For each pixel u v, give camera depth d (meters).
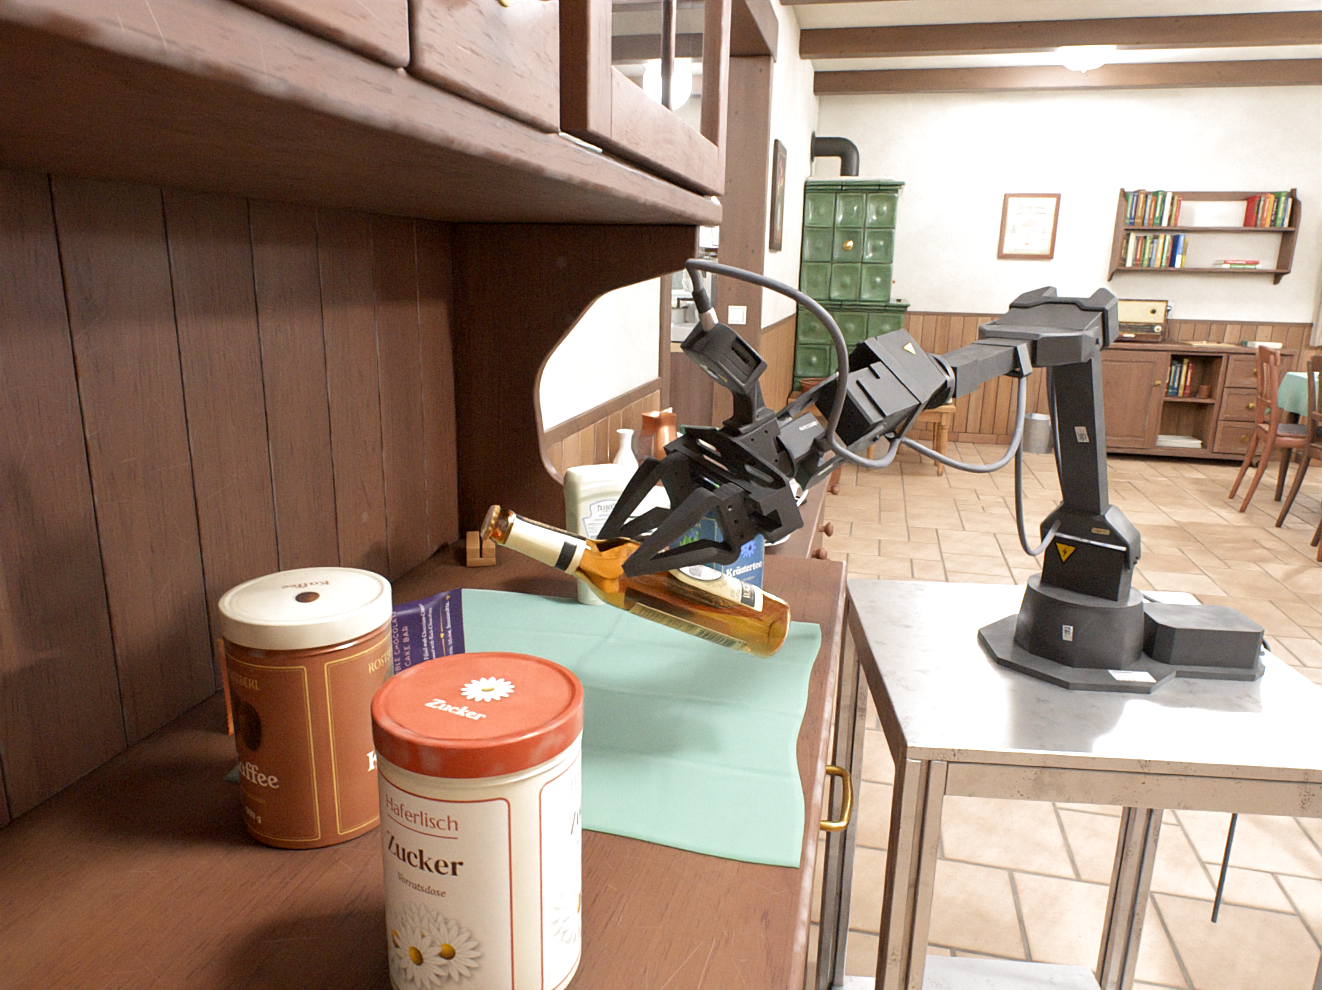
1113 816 2.188
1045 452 6.623
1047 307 0.880
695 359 0.632
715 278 4.444
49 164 0.507
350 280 0.903
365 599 0.562
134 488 0.656
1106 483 0.988
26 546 0.575
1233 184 6.207
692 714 0.740
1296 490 4.717
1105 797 0.861
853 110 6.639
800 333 6.163
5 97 0.293
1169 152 6.249
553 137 0.509
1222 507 5.178
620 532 0.663
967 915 1.836
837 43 5.015
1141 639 1.035
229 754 0.666
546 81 0.477
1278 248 6.236
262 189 0.654
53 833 0.571
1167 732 0.894
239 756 0.561
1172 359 6.417
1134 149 6.292
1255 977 1.690
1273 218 6.071
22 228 0.556
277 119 0.325
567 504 0.949
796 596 1.015
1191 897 1.908
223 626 0.538
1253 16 4.558
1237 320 6.394
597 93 0.547
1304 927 1.824
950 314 6.810
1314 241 6.178
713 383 4.299
